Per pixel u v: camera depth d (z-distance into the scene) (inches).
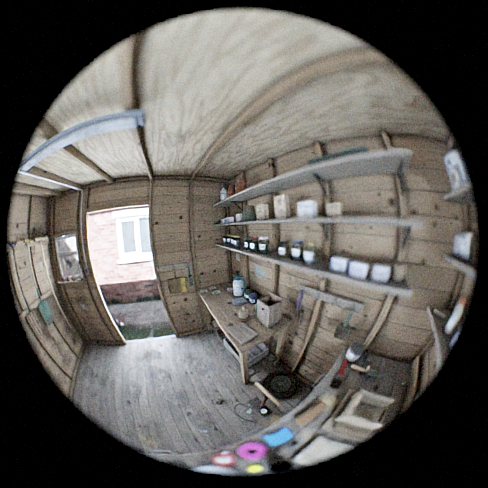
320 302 26.96
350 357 12.95
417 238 7.52
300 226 33.40
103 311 32.42
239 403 20.02
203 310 64.87
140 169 34.56
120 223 74.11
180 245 57.91
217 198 66.17
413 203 7.47
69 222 20.15
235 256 67.90
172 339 53.39
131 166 29.44
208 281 67.50
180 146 26.61
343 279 15.90
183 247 58.82
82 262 26.71
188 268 56.98
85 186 23.44
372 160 9.66
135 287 82.86
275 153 33.31
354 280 14.21
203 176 58.09
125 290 76.82
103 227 63.23
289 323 35.12
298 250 28.14
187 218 58.63
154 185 47.28
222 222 61.24
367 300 17.24
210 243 66.56
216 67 4.73
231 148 31.33
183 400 17.51
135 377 18.99
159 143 22.24
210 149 29.16
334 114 10.78
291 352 36.35
